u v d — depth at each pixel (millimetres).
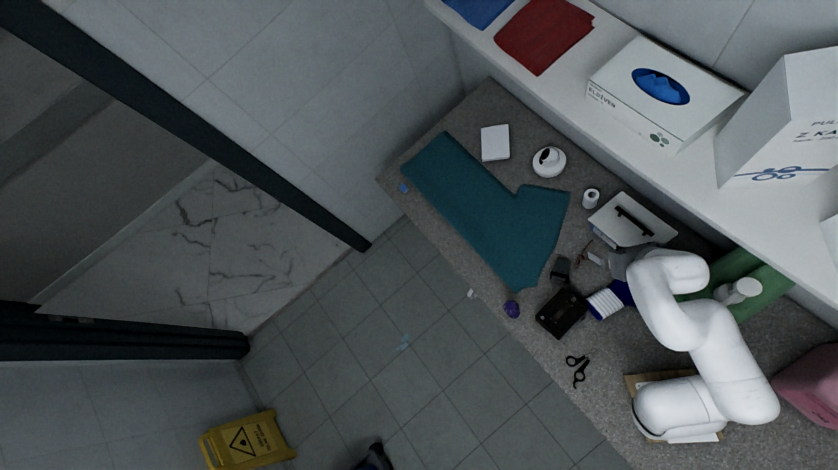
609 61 883
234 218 3032
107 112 2546
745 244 790
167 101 1257
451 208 1586
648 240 1298
